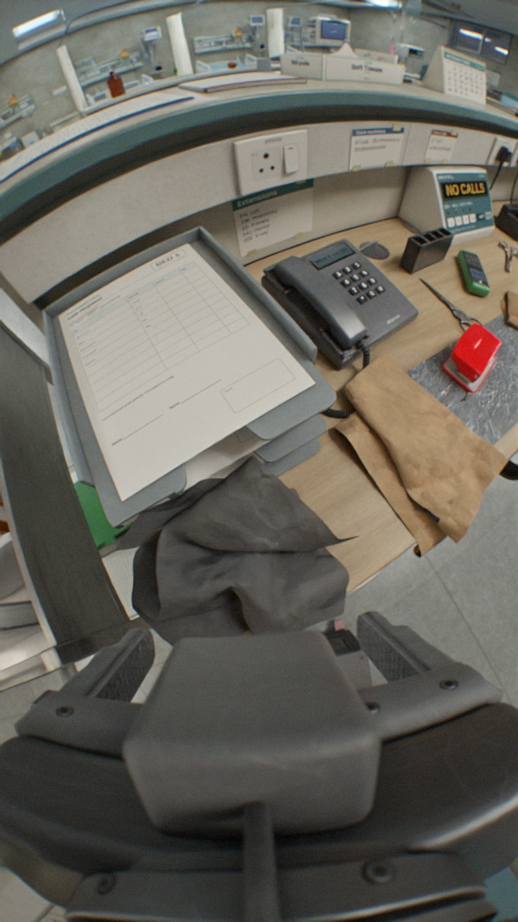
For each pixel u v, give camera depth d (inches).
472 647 35.50
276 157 12.65
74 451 10.33
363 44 99.18
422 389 17.05
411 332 18.86
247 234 19.23
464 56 8.12
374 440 15.88
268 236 20.25
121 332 12.90
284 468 16.11
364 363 17.11
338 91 9.16
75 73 72.82
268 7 65.67
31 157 7.95
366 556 14.63
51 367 11.72
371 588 40.09
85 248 12.44
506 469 28.40
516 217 22.52
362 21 76.43
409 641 3.95
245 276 12.74
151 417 11.30
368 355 16.73
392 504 15.31
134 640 4.67
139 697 36.04
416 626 37.67
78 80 78.53
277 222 19.41
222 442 13.74
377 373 16.82
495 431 16.16
